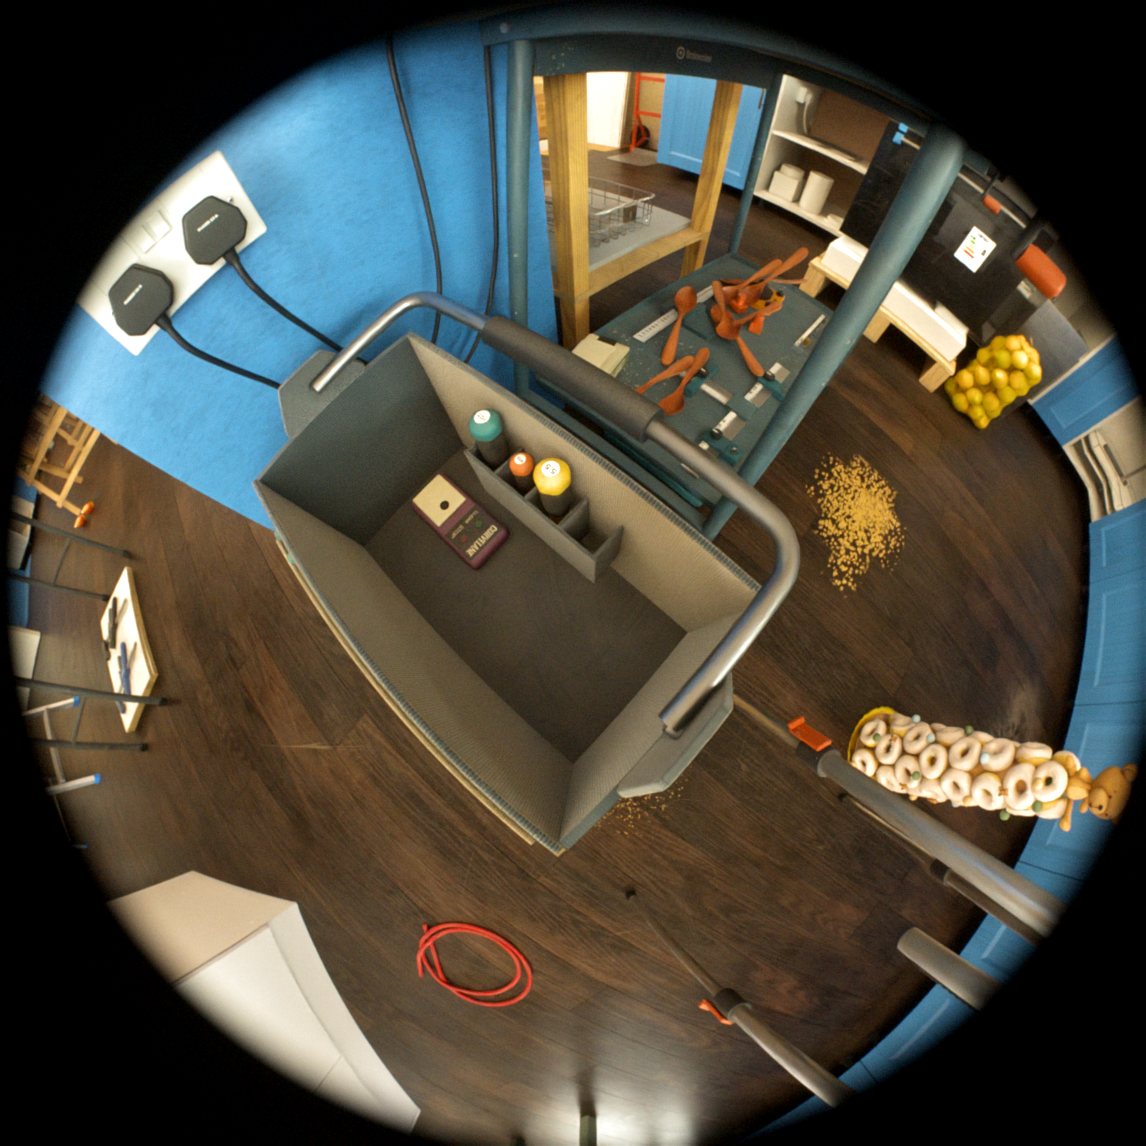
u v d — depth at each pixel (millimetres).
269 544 776
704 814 628
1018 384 602
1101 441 669
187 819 569
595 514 369
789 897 565
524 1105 360
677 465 525
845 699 675
